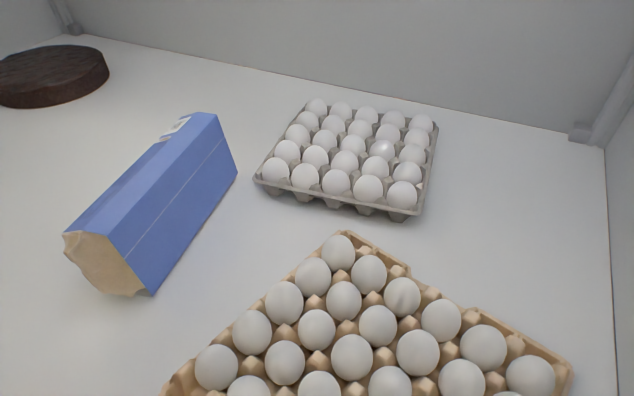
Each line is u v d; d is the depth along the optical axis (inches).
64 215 23.34
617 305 17.92
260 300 16.98
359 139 24.74
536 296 18.73
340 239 18.15
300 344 16.61
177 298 18.98
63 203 24.11
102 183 25.46
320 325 15.32
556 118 28.48
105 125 30.66
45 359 16.85
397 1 28.16
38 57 36.08
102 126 30.56
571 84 26.63
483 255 20.60
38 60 35.59
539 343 16.27
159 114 31.76
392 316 15.72
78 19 44.49
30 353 17.06
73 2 43.07
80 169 26.59
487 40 27.19
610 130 26.32
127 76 36.99
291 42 34.18
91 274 17.39
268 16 33.54
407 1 27.86
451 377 13.85
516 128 29.40
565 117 28.16
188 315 18.29
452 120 30.36
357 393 14.01
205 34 37.81
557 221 22.31
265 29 34.49
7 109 32.77
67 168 26.70
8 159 27.57
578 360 16.43
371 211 22.36
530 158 26.66
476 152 27.27
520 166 26.04
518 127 29.49
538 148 27.49
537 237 21.46
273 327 17.21
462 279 19.52
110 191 18.25
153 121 30.98
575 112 27.65
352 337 14.81
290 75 36.48
